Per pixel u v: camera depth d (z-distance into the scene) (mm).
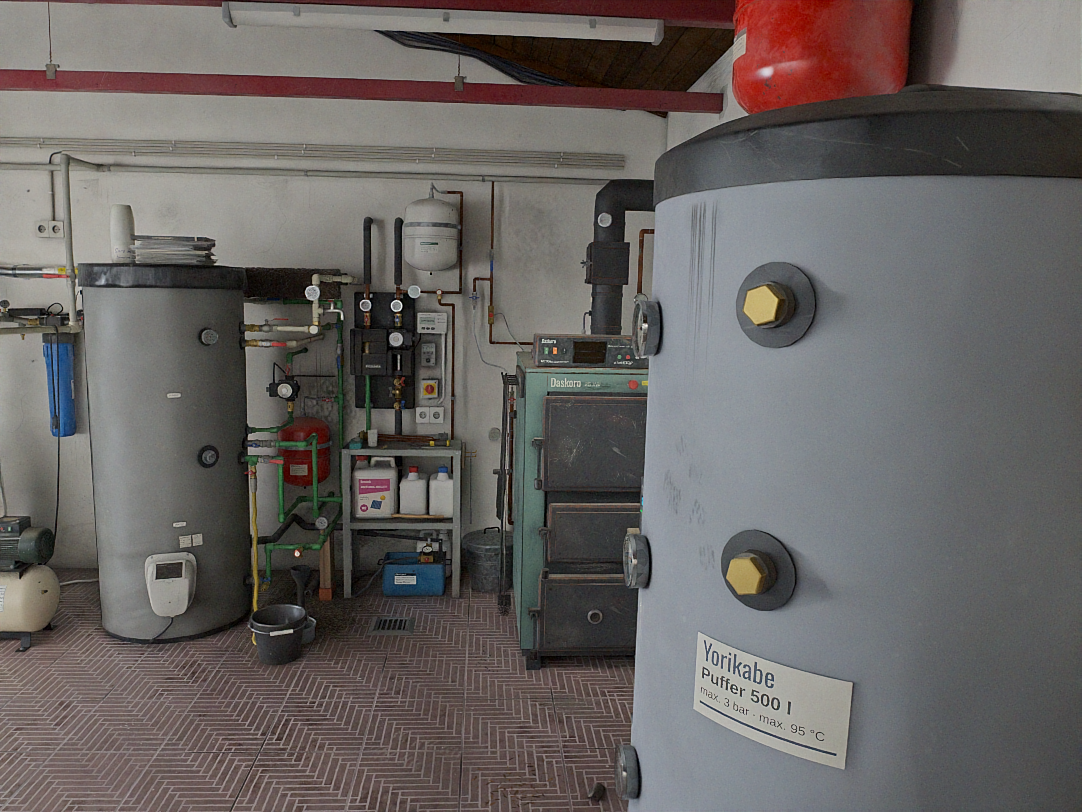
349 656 3344
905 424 840
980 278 804
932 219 807
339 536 4355
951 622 855
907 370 833
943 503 840
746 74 1698
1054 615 858
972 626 853
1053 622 859
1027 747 878
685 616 1047
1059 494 836
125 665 3200
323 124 4042
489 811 2356
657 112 4121
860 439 860
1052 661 867
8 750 2578
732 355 950
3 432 4156
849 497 873
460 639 3539
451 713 2909
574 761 2624
